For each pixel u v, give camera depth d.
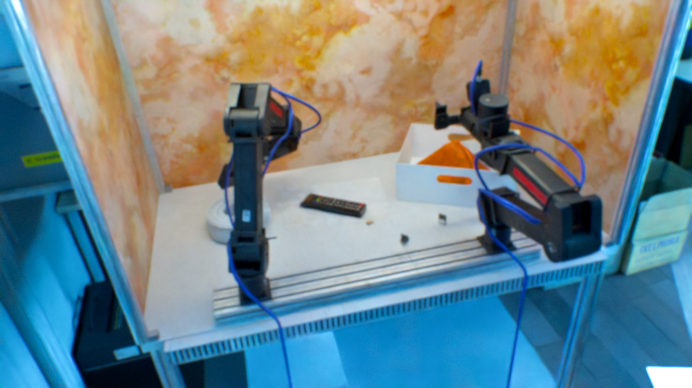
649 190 2.470
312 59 1.517
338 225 1.422
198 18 1.392
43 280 1.593
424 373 1.748
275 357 1.625
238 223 1.108
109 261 0.989
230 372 1.802
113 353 1.723
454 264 1.215
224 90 1.508
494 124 1.125
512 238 1.280
